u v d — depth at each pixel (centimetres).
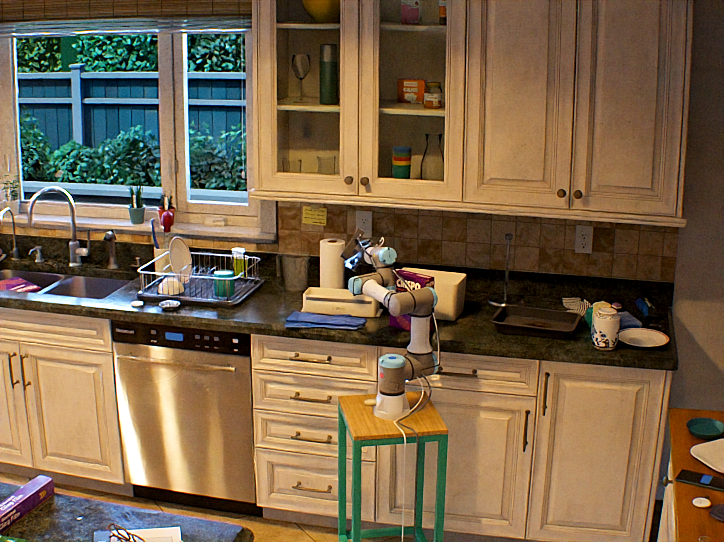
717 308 405.8
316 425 395.8
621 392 361.1
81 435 426.4
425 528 404.7
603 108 363.1
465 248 425.6
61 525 239.9
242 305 409.3
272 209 441.7
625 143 364.4
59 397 424.0
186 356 402.0
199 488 417.8
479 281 426.7
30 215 445.8
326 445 397.4
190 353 401.1
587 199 373.7
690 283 406.1
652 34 351.2
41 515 244.1
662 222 367.6
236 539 237.7
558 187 375.3
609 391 362.1
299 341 388.0
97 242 467.9
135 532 237.4
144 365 408.2
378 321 391.4
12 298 415.4
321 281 420.5
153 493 434.0
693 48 380.8
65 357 417.5
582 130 367.5
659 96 357.2
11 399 432.6
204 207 459.8
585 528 379.7
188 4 420.1
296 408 396.2
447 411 380.8
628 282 410.6
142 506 429.7
